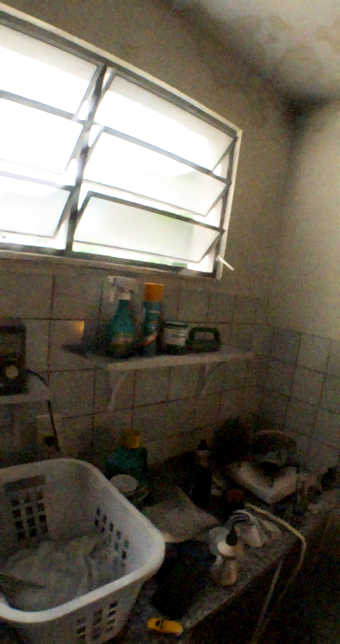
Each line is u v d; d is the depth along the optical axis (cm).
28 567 52.6
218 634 119.2
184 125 102.1
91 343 93.9
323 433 135.6
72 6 62.7
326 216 132.4
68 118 71.9
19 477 72.5
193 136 107.5
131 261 101.3
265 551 89.5
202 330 114.1
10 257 70.8
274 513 106.9
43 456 88.3
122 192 100.3
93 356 88.4
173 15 83.7
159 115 94.9
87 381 95.3
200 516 98.7
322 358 136.1
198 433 137.1
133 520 65.8
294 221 143.5
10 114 63.6
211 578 76.8
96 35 70.1
